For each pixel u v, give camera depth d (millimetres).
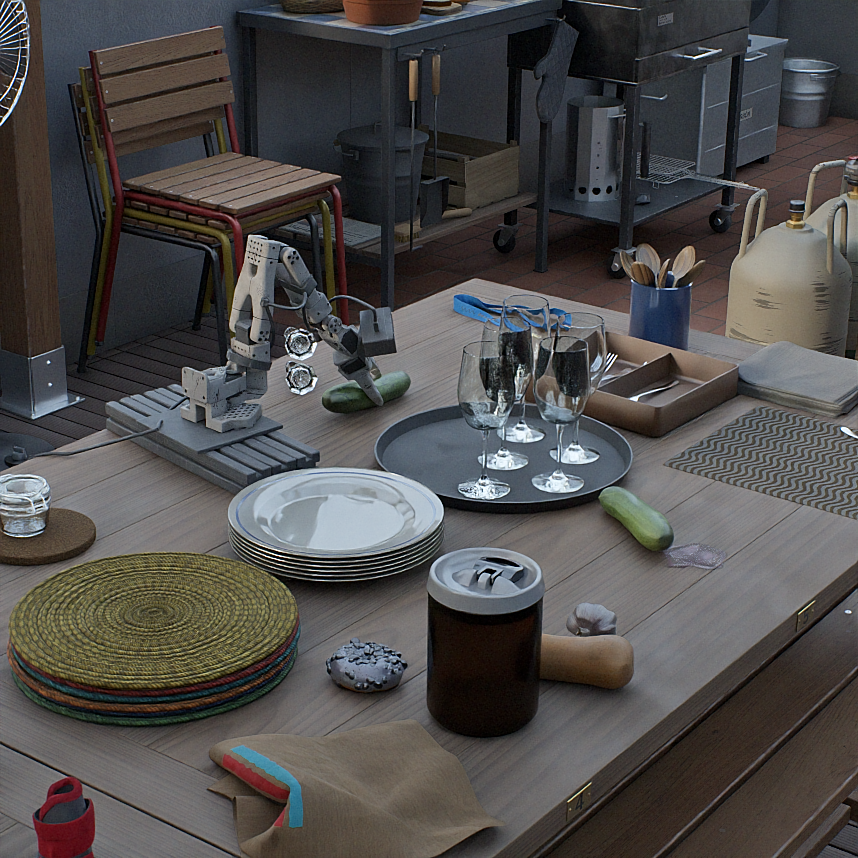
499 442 2710
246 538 2292
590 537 2432
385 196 5235
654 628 2206
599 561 2368
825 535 2447
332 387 2792
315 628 2195
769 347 3030
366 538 2334
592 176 6038
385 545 2291
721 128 6903
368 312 2740
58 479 2580
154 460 2645
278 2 5504
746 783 2453
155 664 2012
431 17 5286
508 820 1838
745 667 2166
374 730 1969
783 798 2421
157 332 5405
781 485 2591
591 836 2338
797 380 2913
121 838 1802
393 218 5269
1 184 4629
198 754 1941
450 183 5724
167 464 2632
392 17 5151
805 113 7841
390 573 2280
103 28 4975
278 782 1789
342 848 1767
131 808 1849
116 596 2153
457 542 2413
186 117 5015
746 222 4659
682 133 6832
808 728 2581
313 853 1760
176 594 2160
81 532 2398
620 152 6074
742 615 2239
